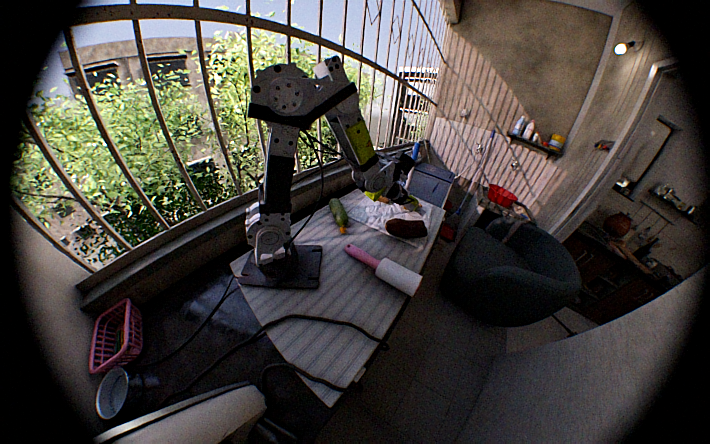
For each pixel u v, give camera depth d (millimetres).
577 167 612
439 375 615
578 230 625
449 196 1942
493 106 1114
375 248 421
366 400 521
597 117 403
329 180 609
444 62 1157
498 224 1054
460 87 1220
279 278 276
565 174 743
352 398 526
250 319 236
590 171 484
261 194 250
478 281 711
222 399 79
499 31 679
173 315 184
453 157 1665
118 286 116
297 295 289
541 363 325
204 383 118
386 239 453
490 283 650
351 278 339
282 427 101
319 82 148
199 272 285
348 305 285
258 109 133
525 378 337
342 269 357
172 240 242
